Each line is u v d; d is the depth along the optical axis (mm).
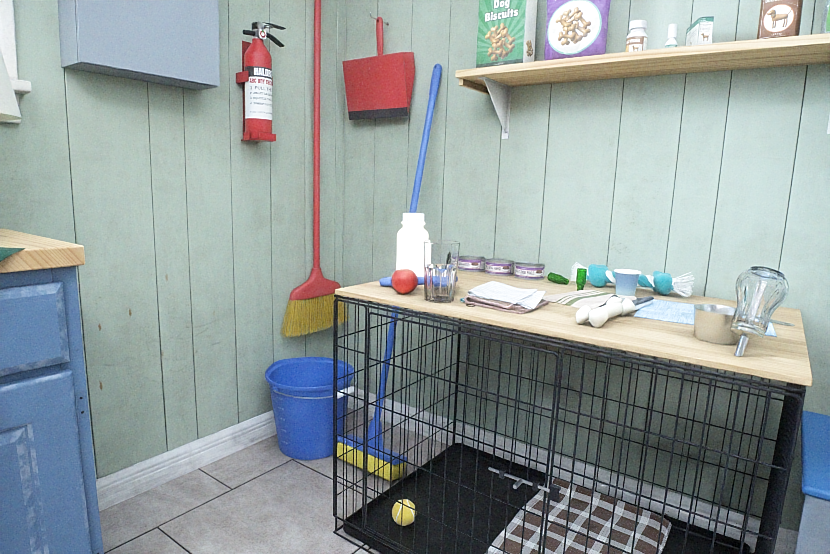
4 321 817
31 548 889
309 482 1585
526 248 1598
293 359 1892
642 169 1373
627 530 1358
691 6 1256
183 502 1457
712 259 1302
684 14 1267
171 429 1558
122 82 1315
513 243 1622
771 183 1207
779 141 1187
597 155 1438
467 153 1678
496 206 1642
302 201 1857
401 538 1212
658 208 1362
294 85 1758
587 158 1455
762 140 1207
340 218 2023
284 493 1523
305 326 1886
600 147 1430
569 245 1517
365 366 1209
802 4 1047
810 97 1141
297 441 1692
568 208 1505
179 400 1567
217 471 1623
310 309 1887
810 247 1177
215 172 1565
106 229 1333
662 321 1029
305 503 1479
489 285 1181
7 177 1143
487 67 1395
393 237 1900
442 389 1854
